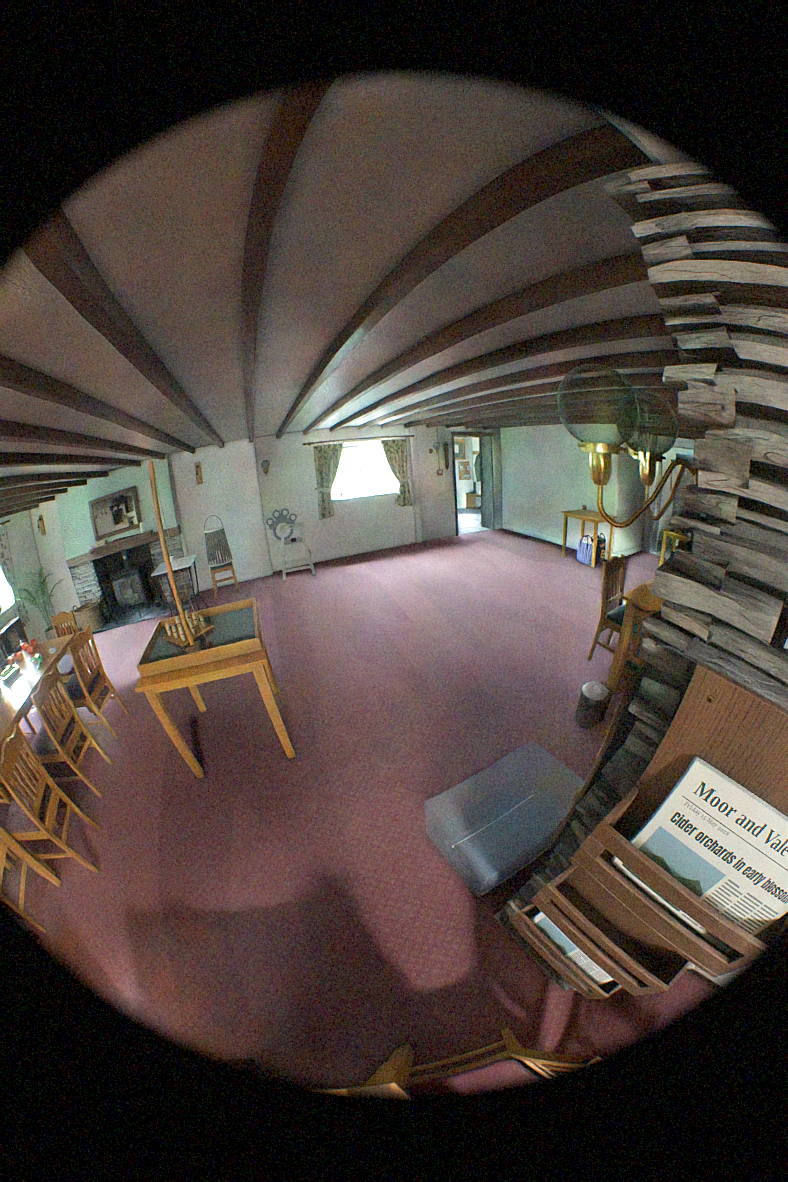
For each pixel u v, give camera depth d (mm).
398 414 3716
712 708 194
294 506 5062
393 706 2189
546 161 142
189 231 275
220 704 2191
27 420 627
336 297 829
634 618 1494
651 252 122
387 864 1111
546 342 1193
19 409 496
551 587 3871
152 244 252
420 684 2399
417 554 5522
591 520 4235
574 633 2835
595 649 2546
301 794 1496
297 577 4865
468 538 6322
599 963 185
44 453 1168
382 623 3346
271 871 1024
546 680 2276
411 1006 414
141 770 1447
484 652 2723
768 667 161
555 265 567
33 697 830
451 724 1983
